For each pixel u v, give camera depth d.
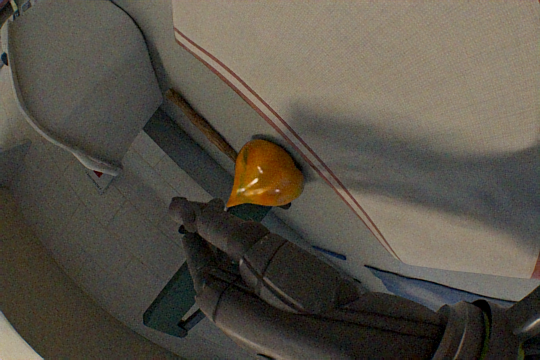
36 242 0.219
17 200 0.205
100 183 0.335
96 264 0.314
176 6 0.085
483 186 0.054
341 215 0.214
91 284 0.296
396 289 0.304
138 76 0.196
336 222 0.243
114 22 0.119
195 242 0.081
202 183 0.427
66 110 0.111
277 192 0.167
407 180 0.094
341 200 0.184
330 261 0.544
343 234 0.263
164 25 0.122
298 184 0.172
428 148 0.069
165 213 0.404
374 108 0.076
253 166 0.163
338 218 0.227
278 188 0.165
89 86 0.126
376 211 0.143
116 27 0.121
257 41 0.086
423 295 0.232
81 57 0.103
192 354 0.369
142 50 0.167
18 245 0.148
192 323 0.263
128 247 0.358
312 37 0.067
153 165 0.403
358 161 0.113
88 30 0.102
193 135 0.386
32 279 0.142
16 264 0.116
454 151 0.059
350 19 0.050
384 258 0.230
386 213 0.135
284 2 0.058
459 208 0.075
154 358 0.278
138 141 0.391
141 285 0.356
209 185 0.433
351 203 0.164
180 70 0.178
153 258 0.379
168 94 0.219
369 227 0.176
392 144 0.084
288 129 0.138
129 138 0.274
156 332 0.345
